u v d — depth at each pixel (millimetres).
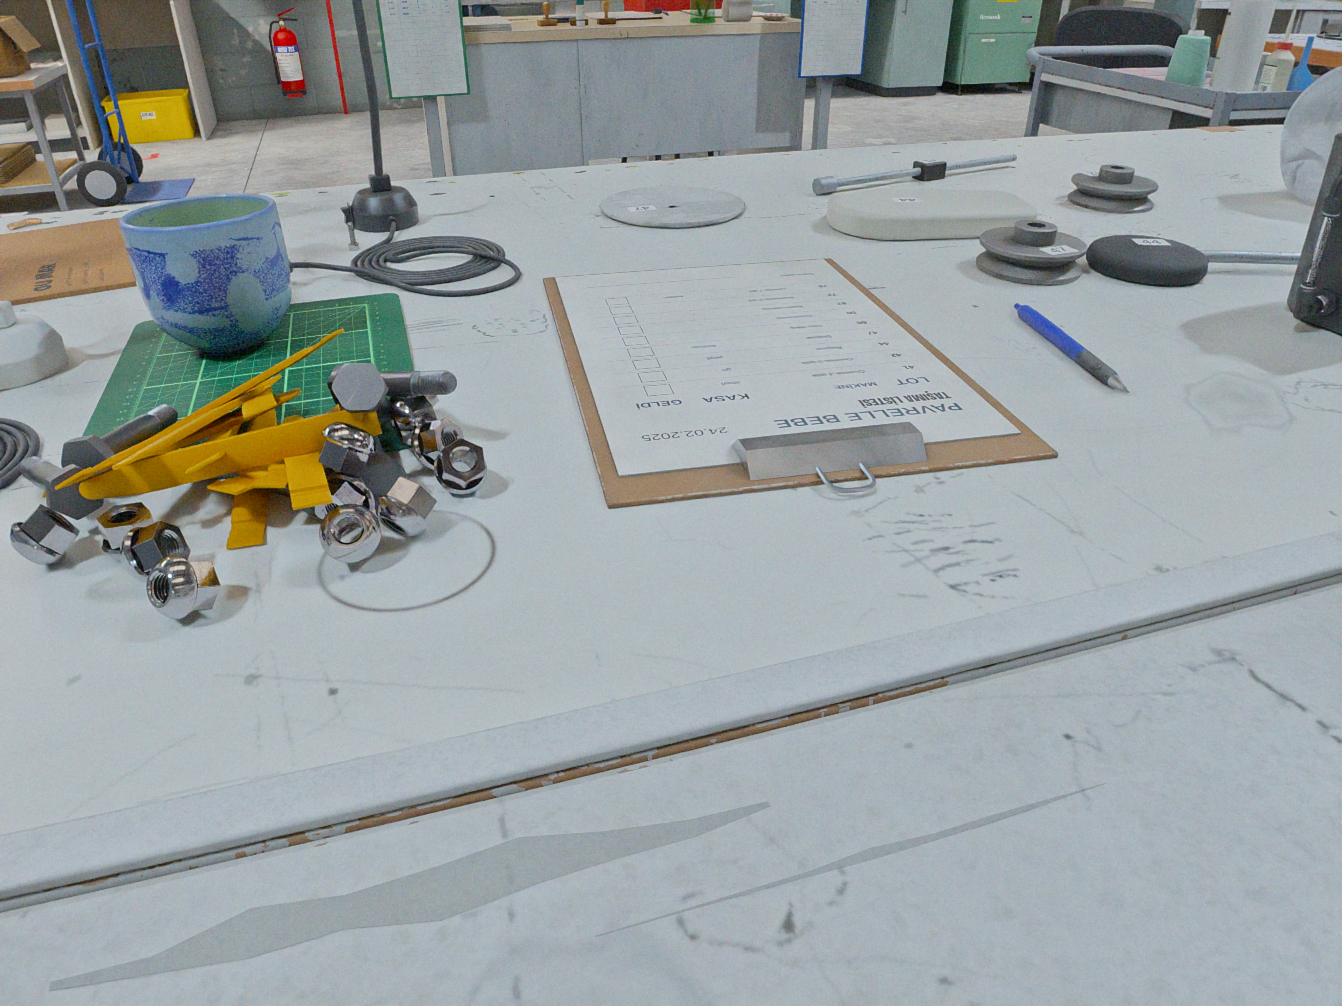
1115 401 510
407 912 233
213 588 347
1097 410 501
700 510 416
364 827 272
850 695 311
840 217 783
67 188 4313
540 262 724
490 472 446
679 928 229
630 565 380
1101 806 260
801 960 222
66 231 804
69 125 4165
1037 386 527
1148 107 1721
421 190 931
